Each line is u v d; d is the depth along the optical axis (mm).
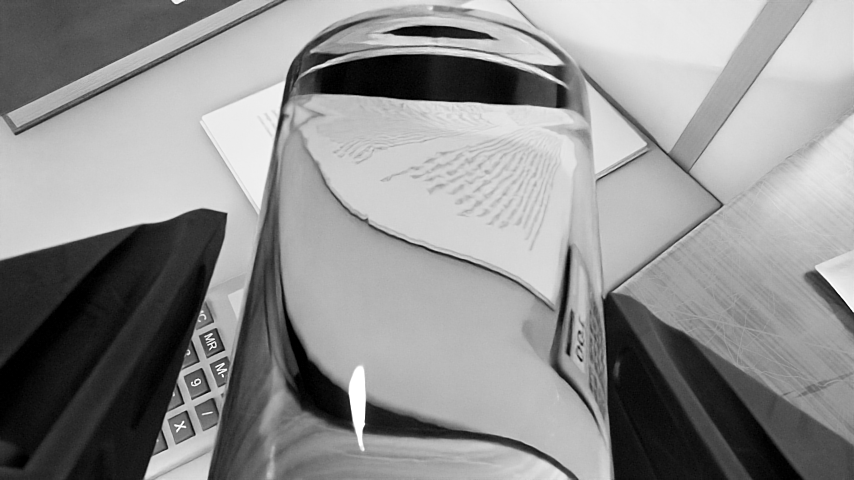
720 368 98
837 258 327
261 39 580
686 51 481
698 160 528
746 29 433
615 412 102
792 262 330
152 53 551
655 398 93
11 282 74
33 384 67
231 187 505
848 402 296
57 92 517
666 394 89
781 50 421
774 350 306
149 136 523
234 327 433
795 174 356
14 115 506
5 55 520
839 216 345
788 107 438
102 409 60
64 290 75
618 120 551
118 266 85
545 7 580
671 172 539
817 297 321
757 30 424
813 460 81
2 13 541
